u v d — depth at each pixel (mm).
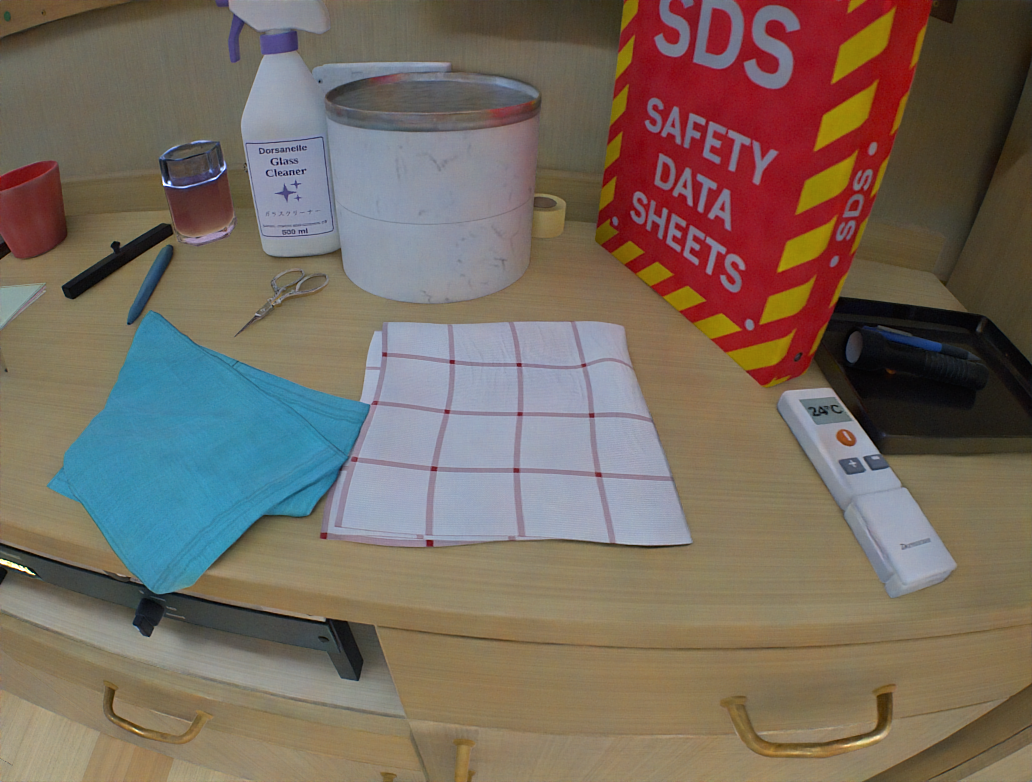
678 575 285
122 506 277
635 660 295
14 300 465
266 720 467
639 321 468
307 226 511
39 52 511
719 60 354
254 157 462
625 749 425
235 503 291
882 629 266
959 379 404
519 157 427
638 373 414
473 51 530
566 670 309
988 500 323
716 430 371
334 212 517
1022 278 474
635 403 374
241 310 459
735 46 336
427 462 334
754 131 348
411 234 431
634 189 494
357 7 502
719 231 409
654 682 317
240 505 291
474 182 412
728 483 335
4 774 742
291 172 474
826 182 307
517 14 502
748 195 371
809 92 296
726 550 297
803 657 291
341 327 444
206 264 522
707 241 425
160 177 607
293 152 462
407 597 270
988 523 307
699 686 321
